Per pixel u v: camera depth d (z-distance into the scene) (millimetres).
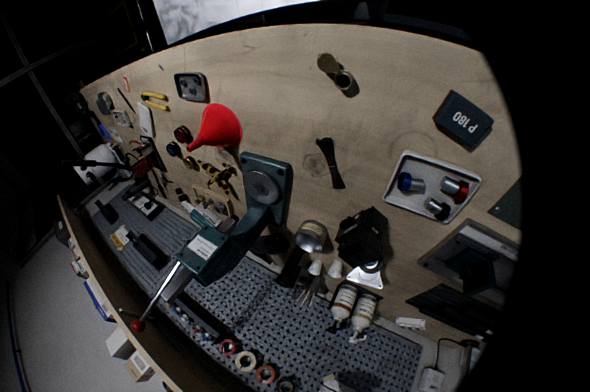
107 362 549
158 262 780
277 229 568
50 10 1117
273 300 641
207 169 539
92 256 740
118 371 524
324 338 506
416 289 321
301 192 397
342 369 418
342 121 237
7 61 1058
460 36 263
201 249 317
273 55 228
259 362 516
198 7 302
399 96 158
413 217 241
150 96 465
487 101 80
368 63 158
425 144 168
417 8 314
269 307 626
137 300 743
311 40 181
